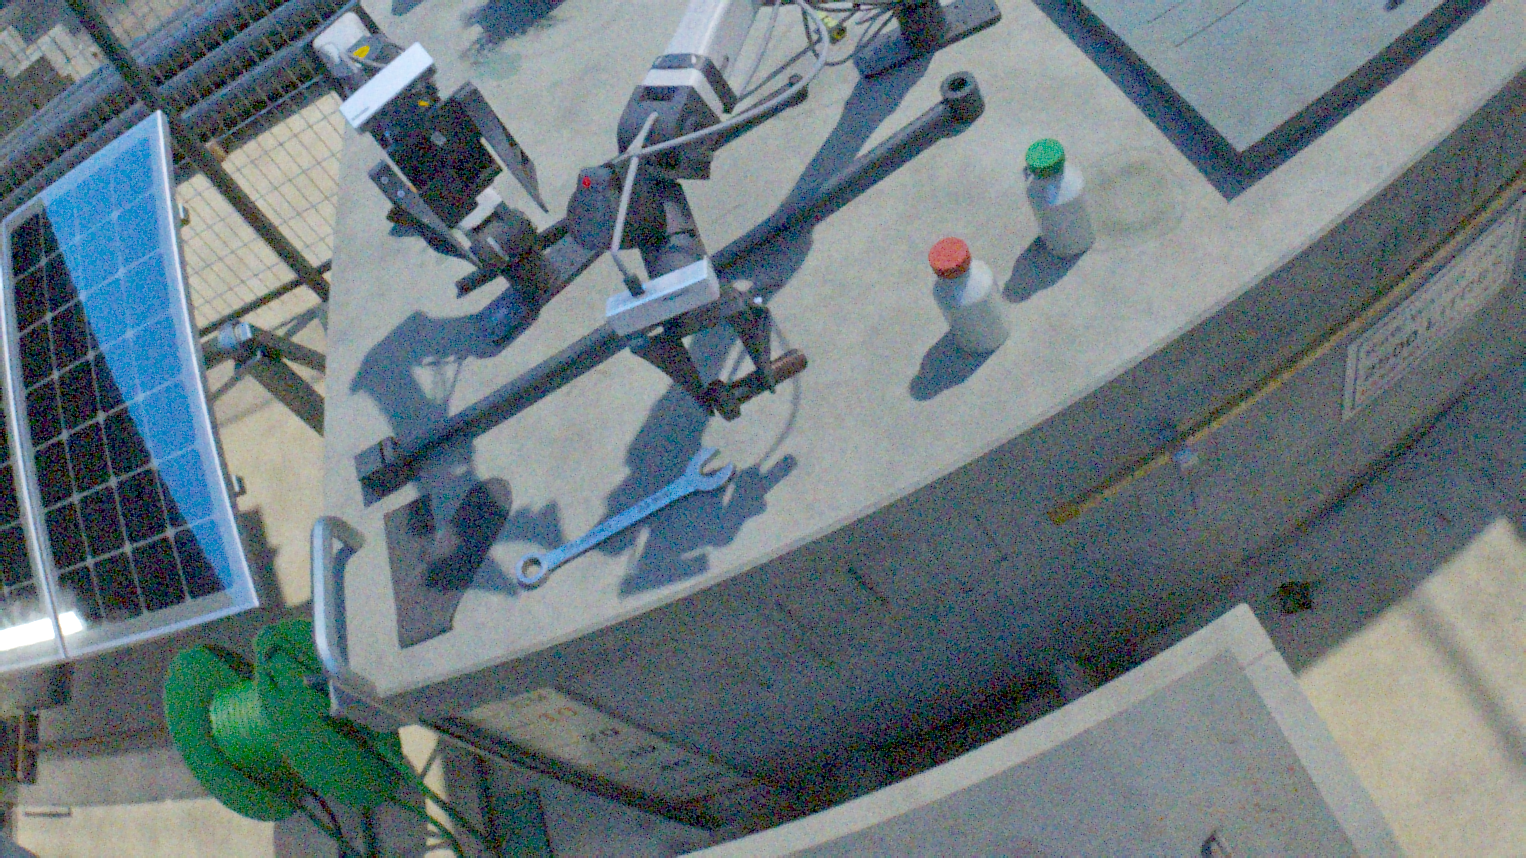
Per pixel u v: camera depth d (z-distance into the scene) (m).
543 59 1.789
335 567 1.054
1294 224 0.929
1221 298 0.908
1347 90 0.988
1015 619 1.196
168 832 1.575
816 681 1.134
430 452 1.162
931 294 1.073
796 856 0.997
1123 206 1.051
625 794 1.180
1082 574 1.182
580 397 1.151
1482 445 1.372
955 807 0.989
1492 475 1.316
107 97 4.226
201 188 4.192
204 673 1.446
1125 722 0.997
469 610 0.950
